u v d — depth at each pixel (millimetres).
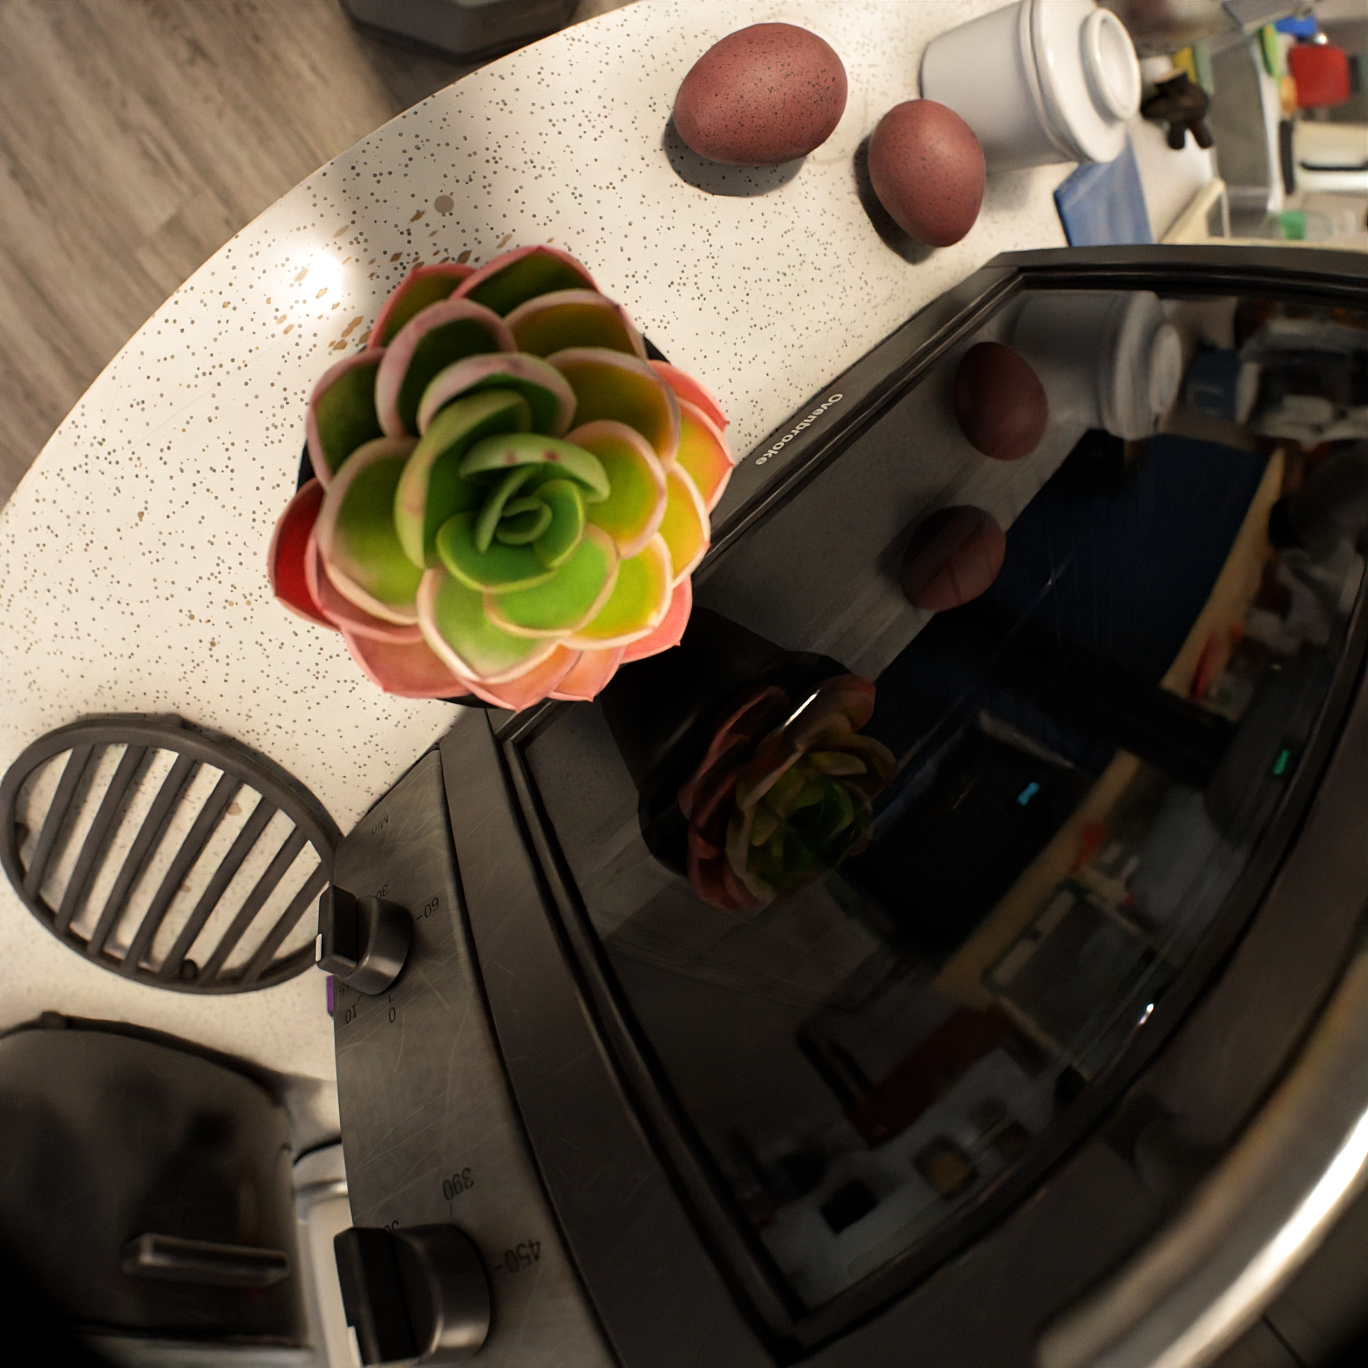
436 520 105
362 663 104
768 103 153
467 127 150
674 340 223
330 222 141
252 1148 172
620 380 109
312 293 147
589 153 175
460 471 99
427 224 158
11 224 373
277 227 131
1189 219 397
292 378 154
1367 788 52
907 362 229
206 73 468
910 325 252
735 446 258
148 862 167
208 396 139
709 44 174
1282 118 591
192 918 171
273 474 161
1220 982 51
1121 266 198
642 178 189
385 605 98
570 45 152
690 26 167
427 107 139
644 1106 83
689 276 215
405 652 115
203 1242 103
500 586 107
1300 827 58
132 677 149
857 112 219
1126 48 164
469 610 116
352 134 654
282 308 143
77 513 122
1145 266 188
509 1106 92
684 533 135
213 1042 205
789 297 242
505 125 156
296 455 164
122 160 453
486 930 128
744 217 216
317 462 87
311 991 233
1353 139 482
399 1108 98
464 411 88
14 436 498
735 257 222
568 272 106
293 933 218
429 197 154
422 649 119
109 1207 81
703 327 228
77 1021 150
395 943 134
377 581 99
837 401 231
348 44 573
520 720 195
